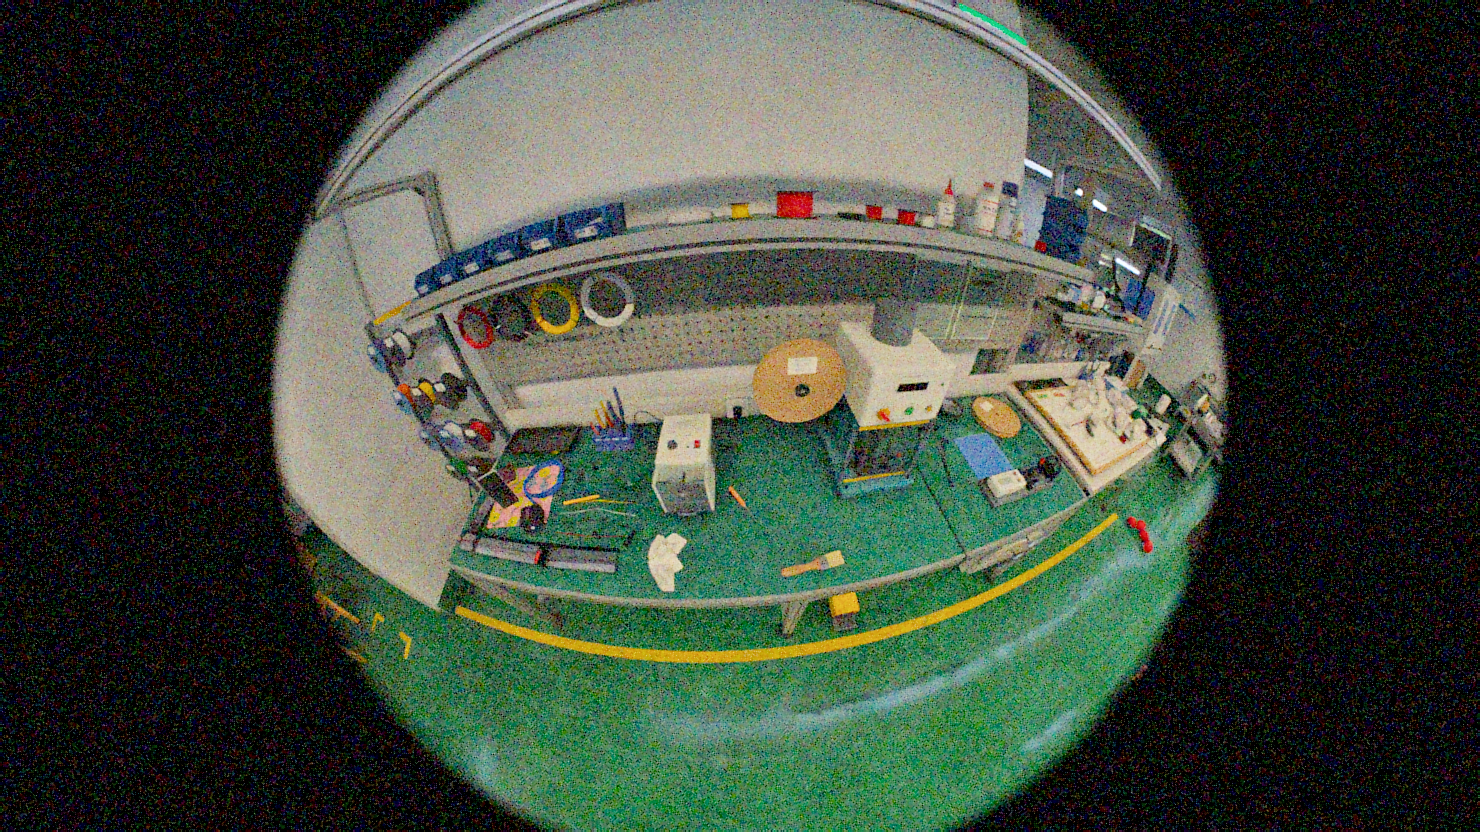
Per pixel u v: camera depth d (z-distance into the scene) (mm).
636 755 642
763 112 603
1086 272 587
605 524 795
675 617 1188
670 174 697
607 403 907
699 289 870
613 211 602
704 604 629
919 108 567
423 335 737
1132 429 788
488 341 794
